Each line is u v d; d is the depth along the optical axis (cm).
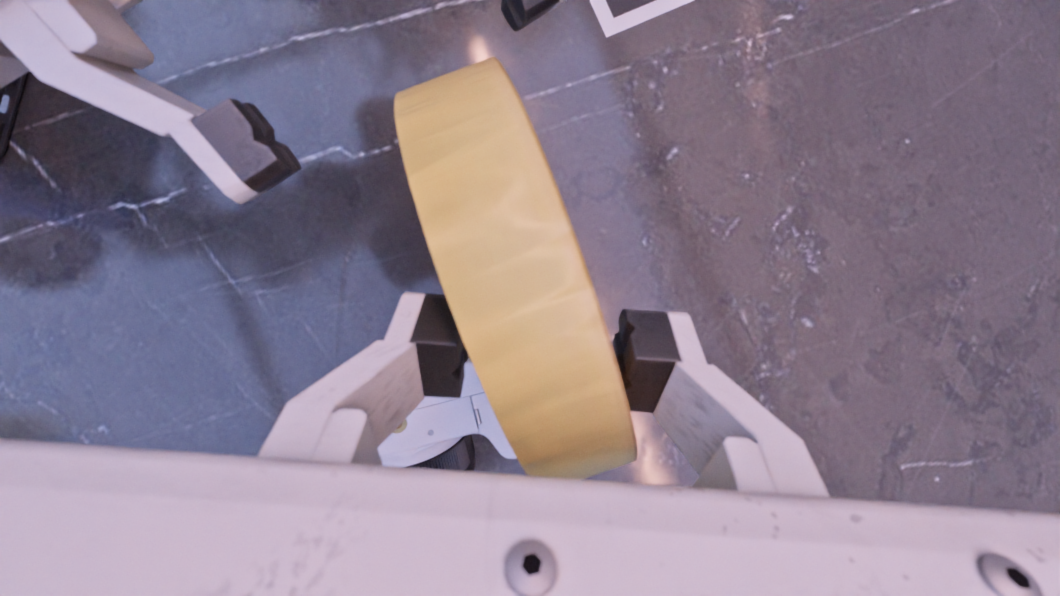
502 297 7.3
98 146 29.1
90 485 5.2
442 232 7.4
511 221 7.3
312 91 29.8
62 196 28.9
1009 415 31.5
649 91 30.8
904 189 31.5
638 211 30.6
